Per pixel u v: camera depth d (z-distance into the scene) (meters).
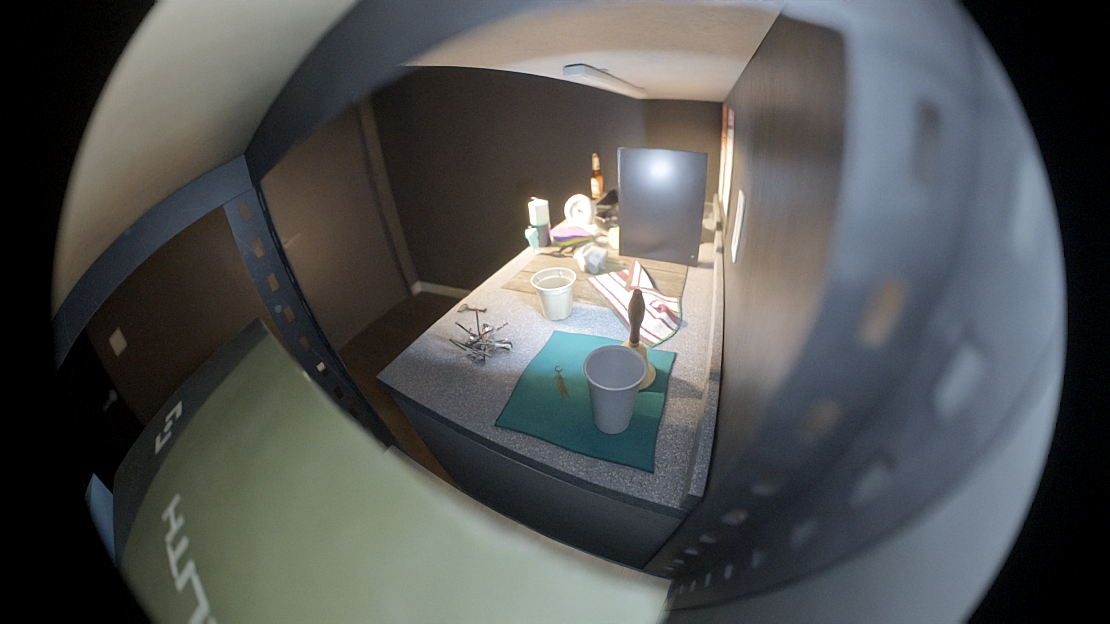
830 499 0.059
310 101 0.077
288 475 0.075
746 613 0.074
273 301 0.212
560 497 0.438
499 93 1.422
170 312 0.767
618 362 0.402
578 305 0.678
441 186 1.991
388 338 2.203
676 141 1.215
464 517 0.070
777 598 0.061
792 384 0.062
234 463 0.074
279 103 0.087
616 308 0.646
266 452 0.082
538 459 0.384
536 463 0.389
